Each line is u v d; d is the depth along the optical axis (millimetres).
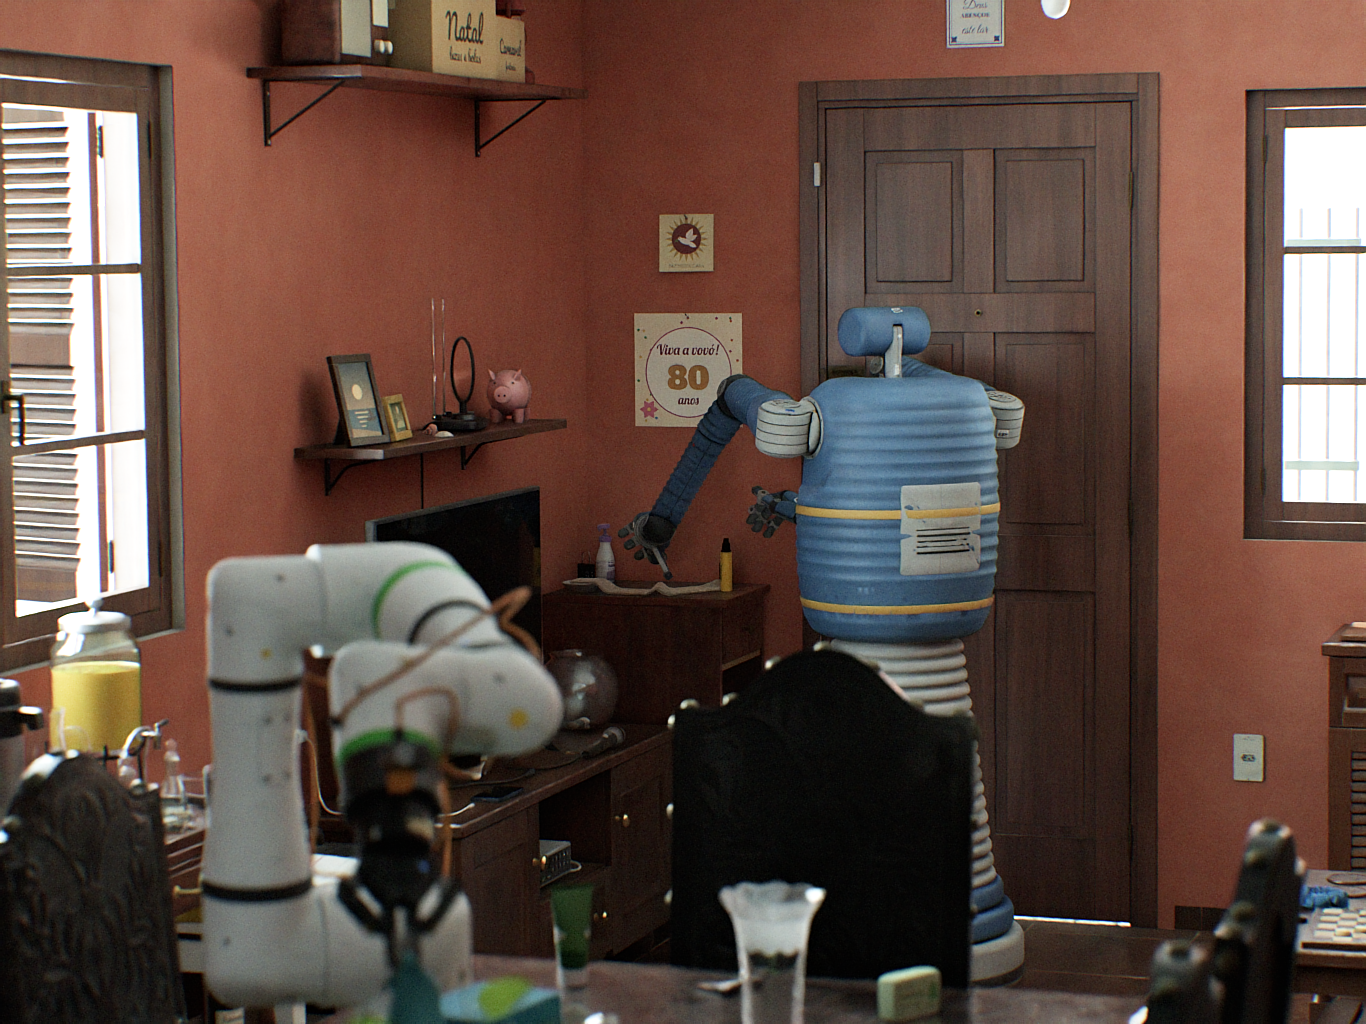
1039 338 8119
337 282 7019
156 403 6304
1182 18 7926
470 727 3220
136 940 4174
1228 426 7972
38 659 5888
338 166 7014
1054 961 7774
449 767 3468
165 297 6328
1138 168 7979
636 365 8460
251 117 6608
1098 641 8123
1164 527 8045
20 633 5825
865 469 7313
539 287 8177
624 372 8475
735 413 7698
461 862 6637
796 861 4525
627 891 7623
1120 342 8042
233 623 3576
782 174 8290
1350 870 7559
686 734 4575
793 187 8283
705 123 8346
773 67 8274
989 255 8132
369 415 6907
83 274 6028
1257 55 7874
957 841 4471
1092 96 8011
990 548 7450
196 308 6391
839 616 7393
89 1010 4046
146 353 6259
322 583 3599
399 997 3029
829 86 8218
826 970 4511
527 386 7669
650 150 8400
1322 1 7813
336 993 3662
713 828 4559
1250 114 7921
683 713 4578
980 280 8145
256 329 6646
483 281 7819
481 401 7819
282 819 3621
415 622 3465
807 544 7444
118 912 4136
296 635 3599
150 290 6270
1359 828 7550
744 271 8345
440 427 7319
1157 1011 2823
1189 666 8054
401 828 3100
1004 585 8190
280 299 6751
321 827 6715
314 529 6929
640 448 8478
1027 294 8108
